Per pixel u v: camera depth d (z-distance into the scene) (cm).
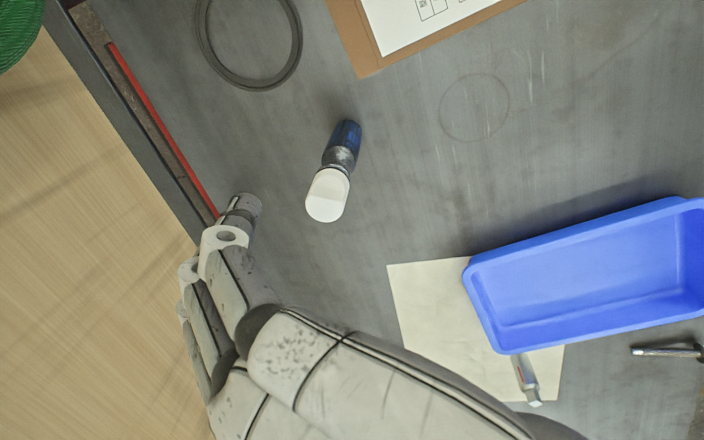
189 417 29.6
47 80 24.5
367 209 42.5
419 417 6.6
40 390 20.1
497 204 40.5
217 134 39.2
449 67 33.1
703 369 51.8
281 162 40.3
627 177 37.2
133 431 24.7
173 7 32.7
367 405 6.8
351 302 51.5
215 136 39.3
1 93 21.6
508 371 56.3
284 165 40.4
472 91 34.1
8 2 16.7
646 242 40.6
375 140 37.7
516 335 49.5
